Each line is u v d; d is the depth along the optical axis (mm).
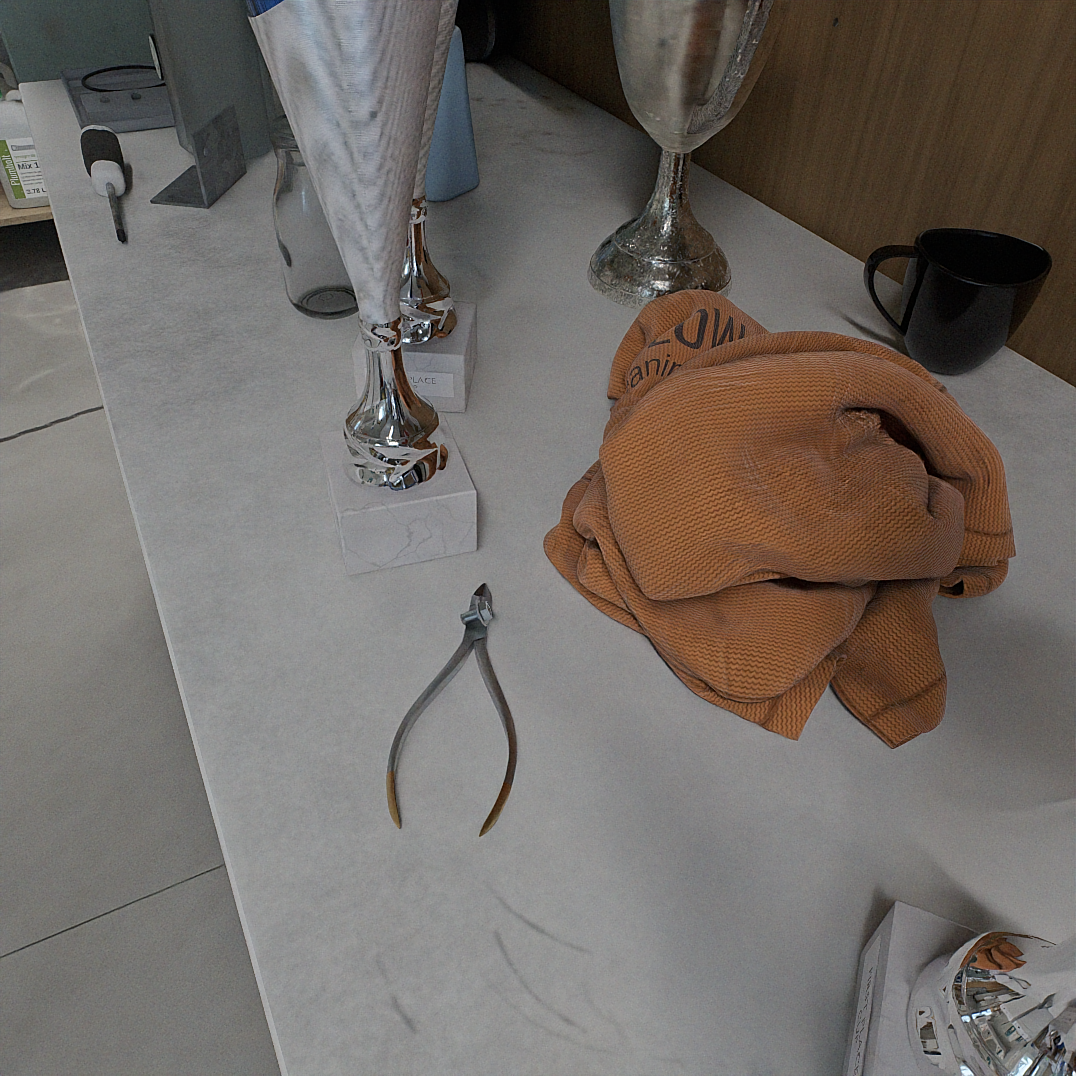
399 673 385
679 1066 275
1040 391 572
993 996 222
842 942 305
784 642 353
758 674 351
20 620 1442
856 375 363
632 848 328
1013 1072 215
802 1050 279
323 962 294
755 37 466
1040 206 574
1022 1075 214
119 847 1158
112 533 1602
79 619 1447
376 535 414
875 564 348
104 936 1073
